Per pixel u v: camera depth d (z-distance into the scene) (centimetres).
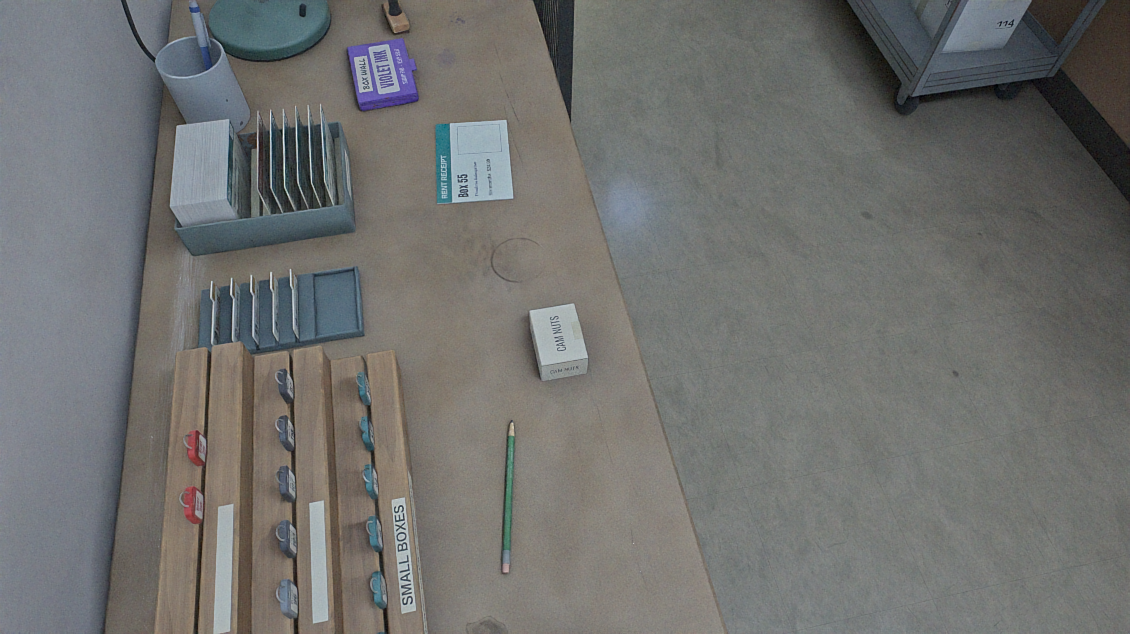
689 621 67.9
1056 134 231.1
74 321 74.9
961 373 185.4
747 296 196.7
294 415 70.1
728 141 227.3
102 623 70.8
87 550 70.3
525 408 79.0
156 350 82.0
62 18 83.5
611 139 227.0
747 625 152.9
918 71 214.3
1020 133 231.2
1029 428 177.7
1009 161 224.7
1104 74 218.1
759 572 158.7
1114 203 216.3
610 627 67.5
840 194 216.5
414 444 76.6
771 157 224.0
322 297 85.4
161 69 93.1
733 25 257.4
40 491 64.7
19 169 69.9
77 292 76.5
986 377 184.9
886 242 207.3
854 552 161.3
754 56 248.8
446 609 68.1
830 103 237.1
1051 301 197.5
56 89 79.4
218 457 64.5
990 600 156.5
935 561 160.6
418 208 93.5
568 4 167.8
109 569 73.6
